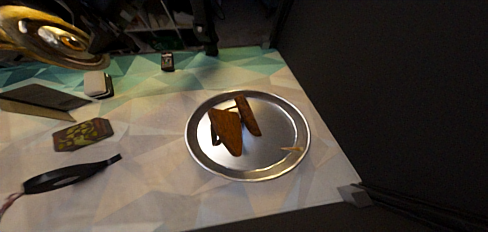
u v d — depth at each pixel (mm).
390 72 187
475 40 121
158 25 1404
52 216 233
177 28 1444
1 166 277
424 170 174
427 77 154
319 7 282
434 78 149
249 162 286
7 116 343
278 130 329
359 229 172
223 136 222
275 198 252
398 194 200
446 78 141
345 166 286
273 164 285
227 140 221
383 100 203
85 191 254
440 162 158
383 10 180
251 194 255
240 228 210
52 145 303
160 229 225
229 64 472
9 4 274
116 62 470
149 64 467
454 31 131
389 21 176
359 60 225
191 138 292
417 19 152
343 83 264
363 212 207
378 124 217
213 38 404
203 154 288
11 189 255
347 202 243
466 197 145
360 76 229
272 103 375
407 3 157
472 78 126
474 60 124
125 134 320
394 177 210
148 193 254
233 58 492
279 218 222
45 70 443
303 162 289
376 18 190
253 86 414
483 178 132
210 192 256
